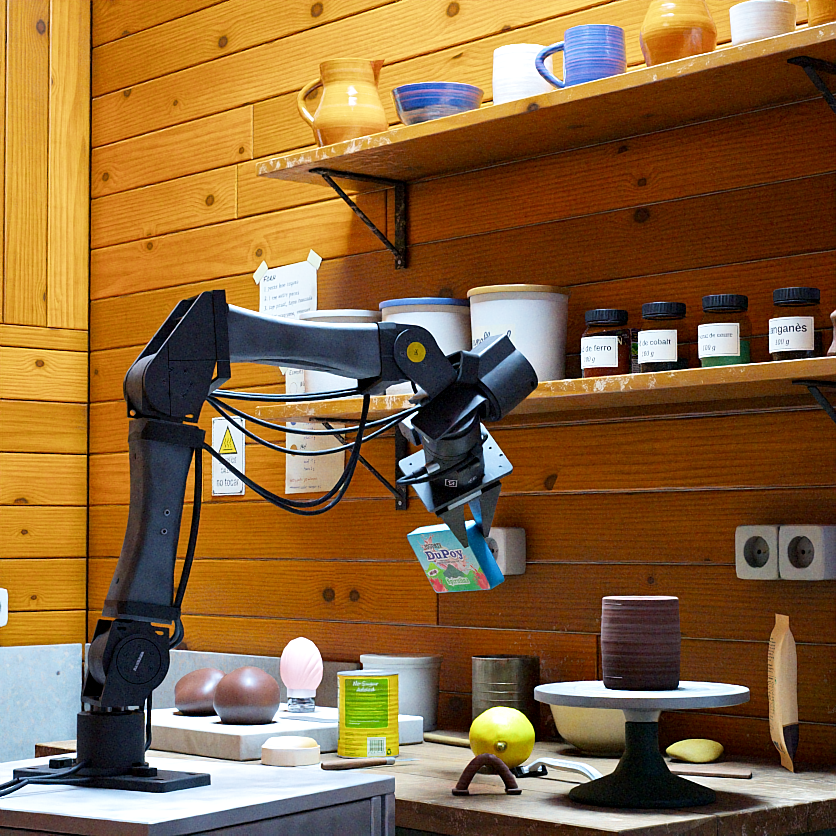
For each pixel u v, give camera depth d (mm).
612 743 2360
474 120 2498
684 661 2460
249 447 3169
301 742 2287
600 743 2362
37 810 1636
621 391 2289
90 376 3541
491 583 2128
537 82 2532
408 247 2892
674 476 2484
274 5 3164
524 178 2711
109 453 3491
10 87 3466
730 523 2413
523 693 2539
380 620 2906
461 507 2055
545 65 2541
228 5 3261
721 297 2253
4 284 3440
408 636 2858
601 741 2359
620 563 2554
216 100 3276
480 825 1911
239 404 3194
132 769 1790
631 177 2560
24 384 3456
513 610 2695
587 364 2398
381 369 1932
